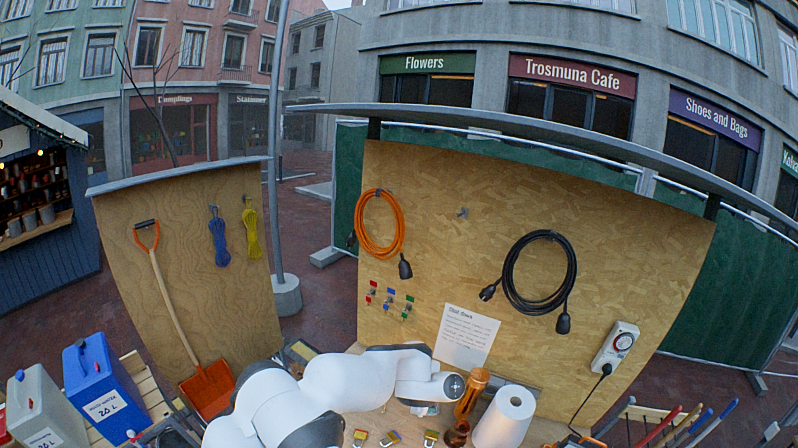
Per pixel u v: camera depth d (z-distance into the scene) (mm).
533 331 770
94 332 1356
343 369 361
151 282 836
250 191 1272
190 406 1031
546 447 689
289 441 240
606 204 571
